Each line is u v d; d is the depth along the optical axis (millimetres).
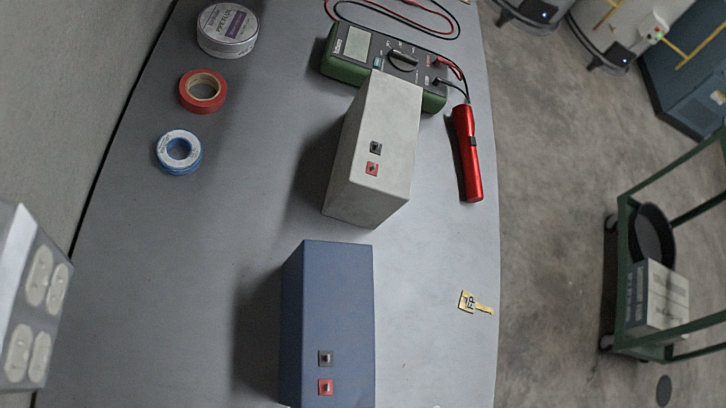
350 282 381
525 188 1819
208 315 426
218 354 410
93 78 394
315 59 614
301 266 382
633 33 2183
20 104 260
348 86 606
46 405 336
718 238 2165
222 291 441
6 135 250
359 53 583
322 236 497
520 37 2347
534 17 2300
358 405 331
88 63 370
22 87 257
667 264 1628
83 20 327
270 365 417
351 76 585
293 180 520
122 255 431
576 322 1570
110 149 480
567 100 2206
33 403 354
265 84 573
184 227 462
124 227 445
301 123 559
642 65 2682
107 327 393
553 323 1543
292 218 498
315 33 638
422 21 716
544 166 1914
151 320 409
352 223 510
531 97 2115
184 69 554
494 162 612
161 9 570
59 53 301
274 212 496
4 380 166
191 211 473
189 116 525
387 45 605
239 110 546
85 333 384
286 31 626
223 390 394
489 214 568
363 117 467
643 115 2436
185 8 603
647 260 1453
